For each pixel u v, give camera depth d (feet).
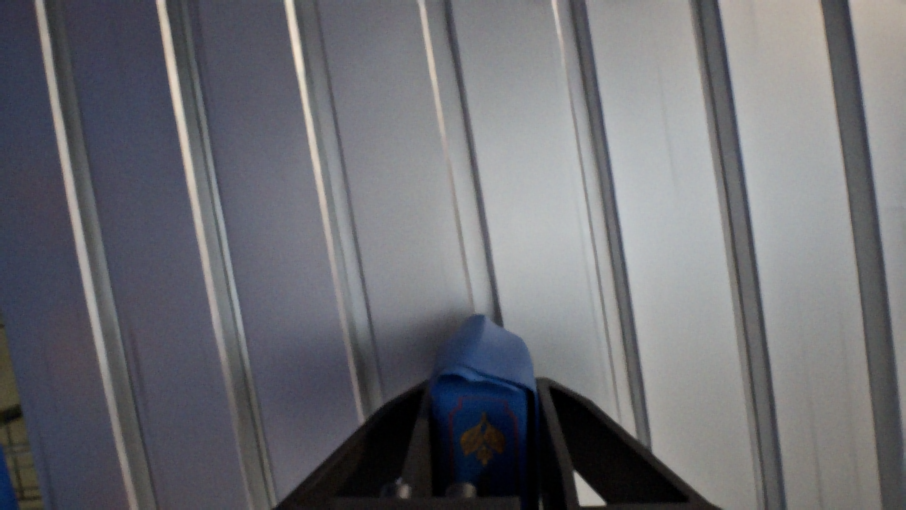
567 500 0.241
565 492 0.245
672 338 0.552
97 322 0.568
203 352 0.563
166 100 0.551
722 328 0.550
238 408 0.574
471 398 0.319
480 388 0.317
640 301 0.551
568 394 0.349
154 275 0.560
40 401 0.570
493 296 0.593
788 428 0.554
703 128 0.541
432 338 0.557
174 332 0.563
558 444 0.282
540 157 0.546
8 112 0.555
